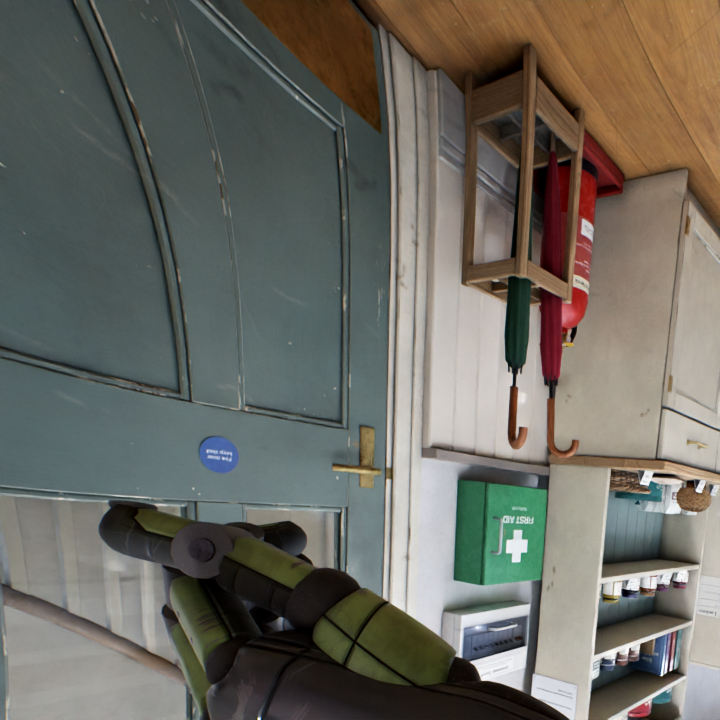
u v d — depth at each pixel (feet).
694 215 6.074
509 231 6.019
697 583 9.872
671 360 6.188
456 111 5.198
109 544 0.563
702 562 10.038
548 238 5.339
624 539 8.952
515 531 6.411
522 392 6.588
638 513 9.215
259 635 0.582
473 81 5.037
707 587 10.033
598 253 6.468
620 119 5.303
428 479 5.809
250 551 0.567
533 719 0.568
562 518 7.063
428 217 5.252
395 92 4.907
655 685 9.404
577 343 6.713
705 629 10.138
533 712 0.573
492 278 5.129
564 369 6.833
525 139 4.781
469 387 5.887
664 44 4.552
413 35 4.838
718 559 9.891
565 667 7.272
